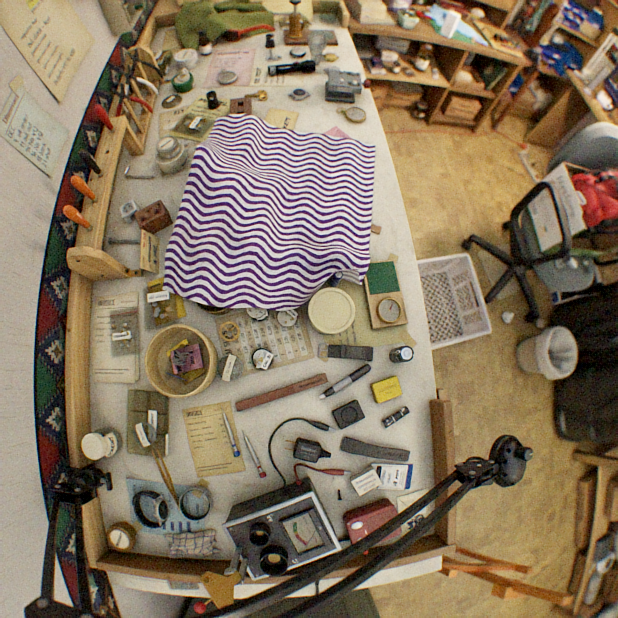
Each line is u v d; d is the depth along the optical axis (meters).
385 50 1.363
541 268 1.031
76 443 0.396
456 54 1.231
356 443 0.449
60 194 0.433
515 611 1.037
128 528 0.397
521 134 1.814
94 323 0.488
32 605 0.094
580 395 1.159
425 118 1.754
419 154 1.689
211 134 0.540
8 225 0.314
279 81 0.635
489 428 1.330
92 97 0.489
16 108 0.287
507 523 1.203
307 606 0.147
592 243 1.055
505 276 1.388
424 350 0.498
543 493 1.238
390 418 0.459
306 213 0.547
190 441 0.452
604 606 0.764
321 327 0.435
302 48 0.664
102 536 0.389
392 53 1.359
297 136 0.590
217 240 0.484
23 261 0.349
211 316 0.501
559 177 0.860
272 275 0.507
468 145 1.736
